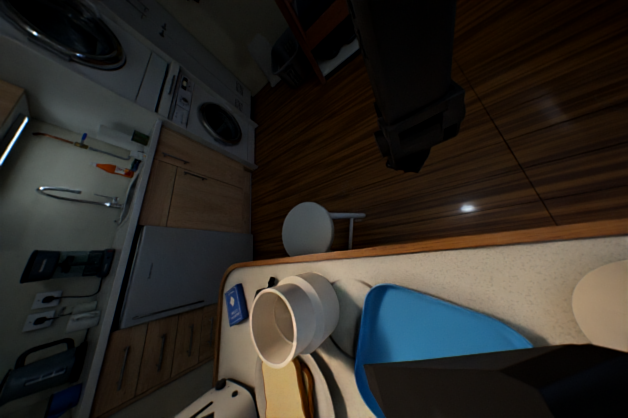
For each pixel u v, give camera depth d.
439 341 0.205
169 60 1.330
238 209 1.560
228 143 1.608
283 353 0.234
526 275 0.178
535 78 0.700
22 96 0.895
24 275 0.764
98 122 1.135
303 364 0.298
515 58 0.751
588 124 0.596
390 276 0.254
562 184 0.603
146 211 0.998
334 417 0.242
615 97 0.574
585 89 0.616
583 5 0.662
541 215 0.617
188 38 1.589
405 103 0.138
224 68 1.904
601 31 0.622
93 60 0.930
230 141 1.616
